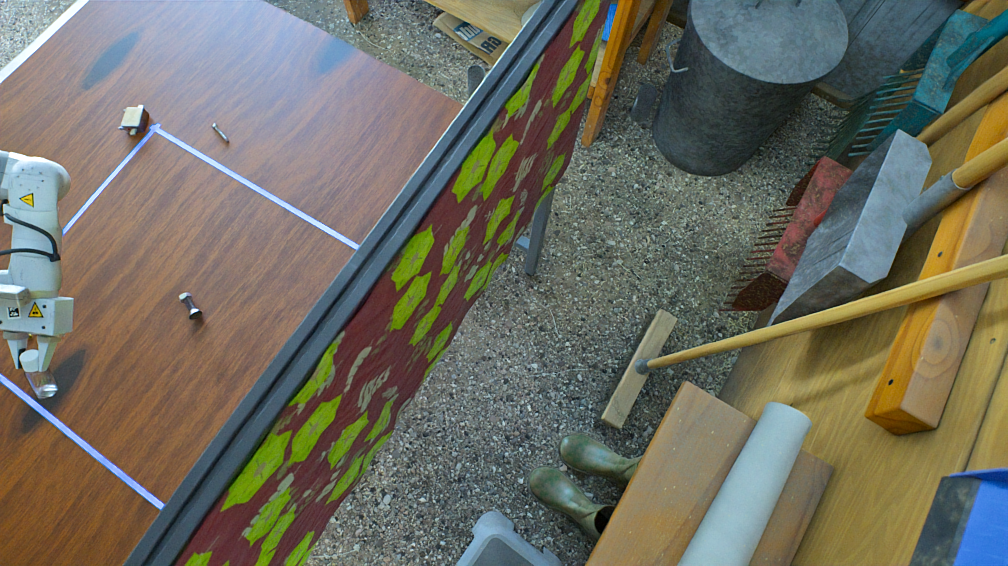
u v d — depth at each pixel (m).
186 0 1.546
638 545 0.939
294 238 1.330
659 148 2.206
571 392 1.935
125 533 1.134
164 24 1.521
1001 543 0.487
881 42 2.004
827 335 1.341
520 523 1.811
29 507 1.147
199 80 1.464
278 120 1.427
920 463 0.766
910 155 1.074
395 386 1.025
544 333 1.998
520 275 2.064
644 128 2.251
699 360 1.970
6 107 1.444
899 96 1.452
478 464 1.865
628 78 2.323
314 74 1.468
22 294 0.868
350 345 0.711
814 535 0.917
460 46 2.371
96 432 1.194
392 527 1.808
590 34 0.935
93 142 1.410
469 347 1.981
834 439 1.036
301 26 1.515
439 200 0.716
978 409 0.718
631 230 2.119
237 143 1.407
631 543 0.940
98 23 1.526
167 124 1.424
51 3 2.453
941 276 0.812
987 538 0.497
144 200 1.360
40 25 2.416
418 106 1.440
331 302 0.675
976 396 0.734
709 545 0.830
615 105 2.284
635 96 2.297
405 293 0.792
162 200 1.359
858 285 1.016
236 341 1.255
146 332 1.261
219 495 0.613
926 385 0.788
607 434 1.893
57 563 1.115
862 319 1.207
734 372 1.899
